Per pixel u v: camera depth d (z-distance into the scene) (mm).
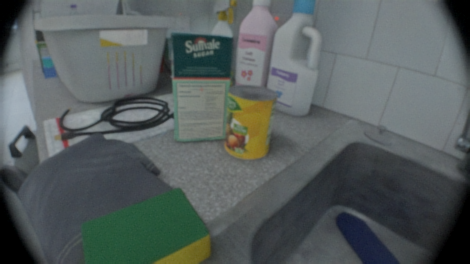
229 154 342
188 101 330
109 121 379
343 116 540
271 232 254
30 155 1160
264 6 535
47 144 311
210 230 209
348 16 477
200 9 840
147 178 250
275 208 245
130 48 480
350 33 486
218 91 338
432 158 372
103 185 233
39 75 685
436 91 390
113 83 493
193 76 316
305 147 382
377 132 441
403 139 438
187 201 195
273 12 616
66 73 452
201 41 298
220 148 356
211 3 787
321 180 344
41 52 664
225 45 310
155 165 278
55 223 187
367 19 450
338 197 469
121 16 414
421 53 393
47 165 245
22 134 1150
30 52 1247
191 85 321
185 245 156
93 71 445
